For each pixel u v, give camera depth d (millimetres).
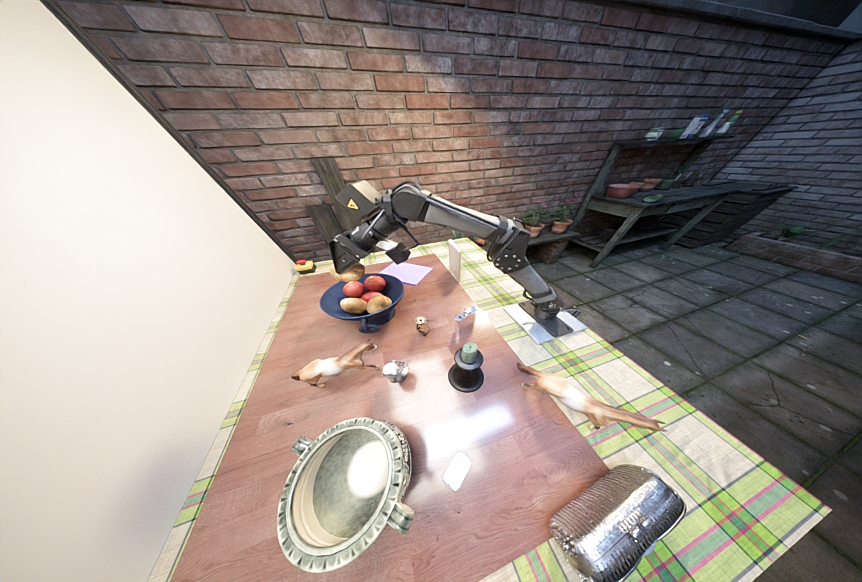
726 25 1151
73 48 420
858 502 696
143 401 333
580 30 964
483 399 451
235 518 318
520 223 389
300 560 202
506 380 485
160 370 368
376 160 1099
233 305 571
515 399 448
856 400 956
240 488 347
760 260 2023
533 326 609
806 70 1570
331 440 308
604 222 2296
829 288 1626
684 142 1737
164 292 419
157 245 438
